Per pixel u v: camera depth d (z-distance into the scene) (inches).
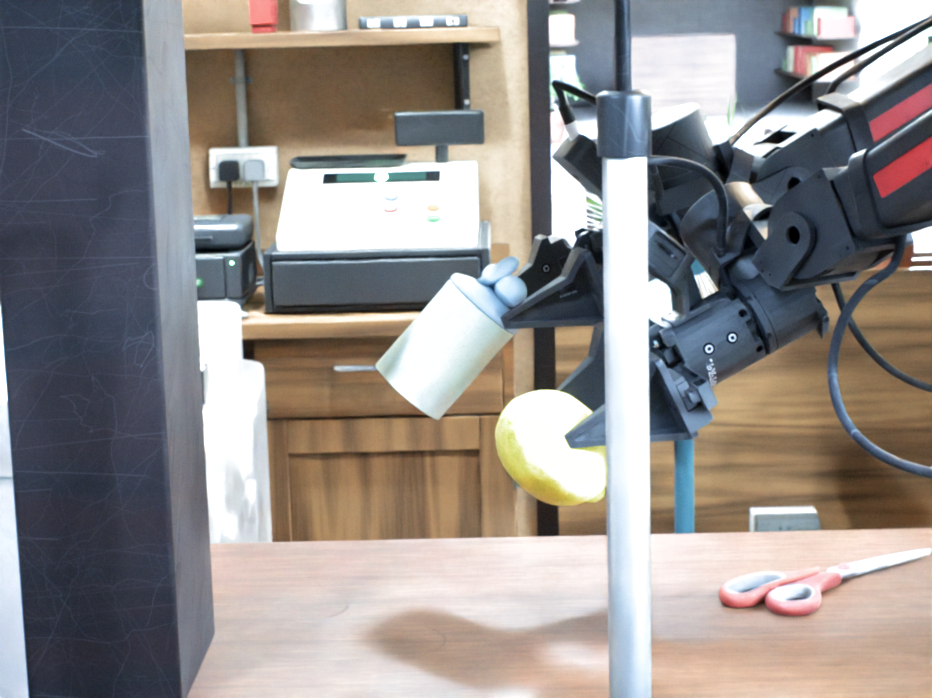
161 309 46.28
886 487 139.53
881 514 139.90
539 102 134.47
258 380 106.13
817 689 48.38
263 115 135.33
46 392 46.45
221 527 92.50
